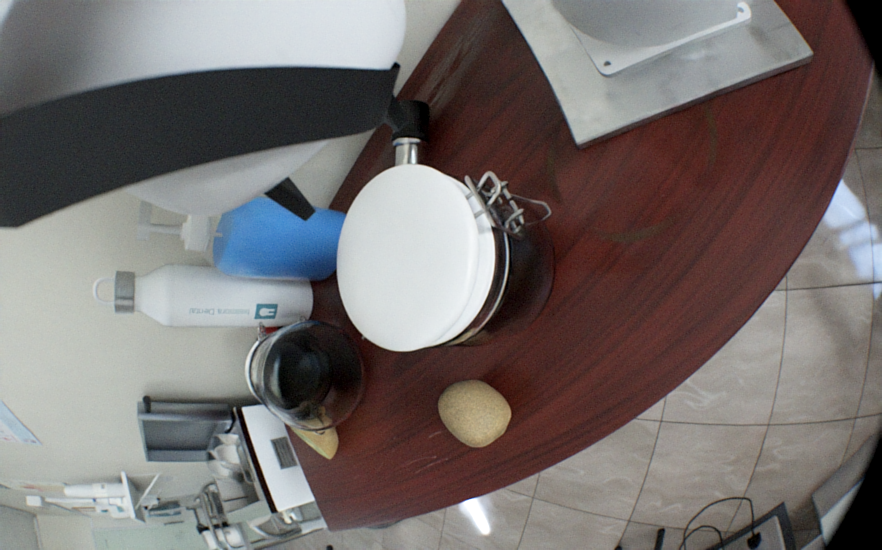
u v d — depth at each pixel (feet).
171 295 0.956
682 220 0.410
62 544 4.823
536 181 0.661
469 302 0.454
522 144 0.689
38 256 0.835
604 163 0.537
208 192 0.176
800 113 0.169
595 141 0.536
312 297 1.320
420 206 0.471
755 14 0.175
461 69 0.831
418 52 0.994
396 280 0.493
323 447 1.027
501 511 3.293
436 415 0.814
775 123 0.226
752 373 1.426
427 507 0.782
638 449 2.233
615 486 2.297
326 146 1.152
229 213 0.926
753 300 0.285
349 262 0.588
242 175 0.173
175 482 4.516
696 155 0.380
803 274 1.065
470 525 3.583
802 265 1.080
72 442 1.957
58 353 1.201
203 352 1.771
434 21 0.916
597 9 0.377
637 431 2.301
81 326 1.175
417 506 0.810
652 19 0.318
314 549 6.650
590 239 0.561
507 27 0.706
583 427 0.517
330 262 1.156
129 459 2.774
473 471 0.696
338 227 1.100
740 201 0.312
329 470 1.167
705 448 1.635
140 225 0.773
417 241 0.467
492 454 0.667
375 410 0.997
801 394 0.868
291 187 0.282
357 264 0.568
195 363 1.822
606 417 0.484
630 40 0.403
